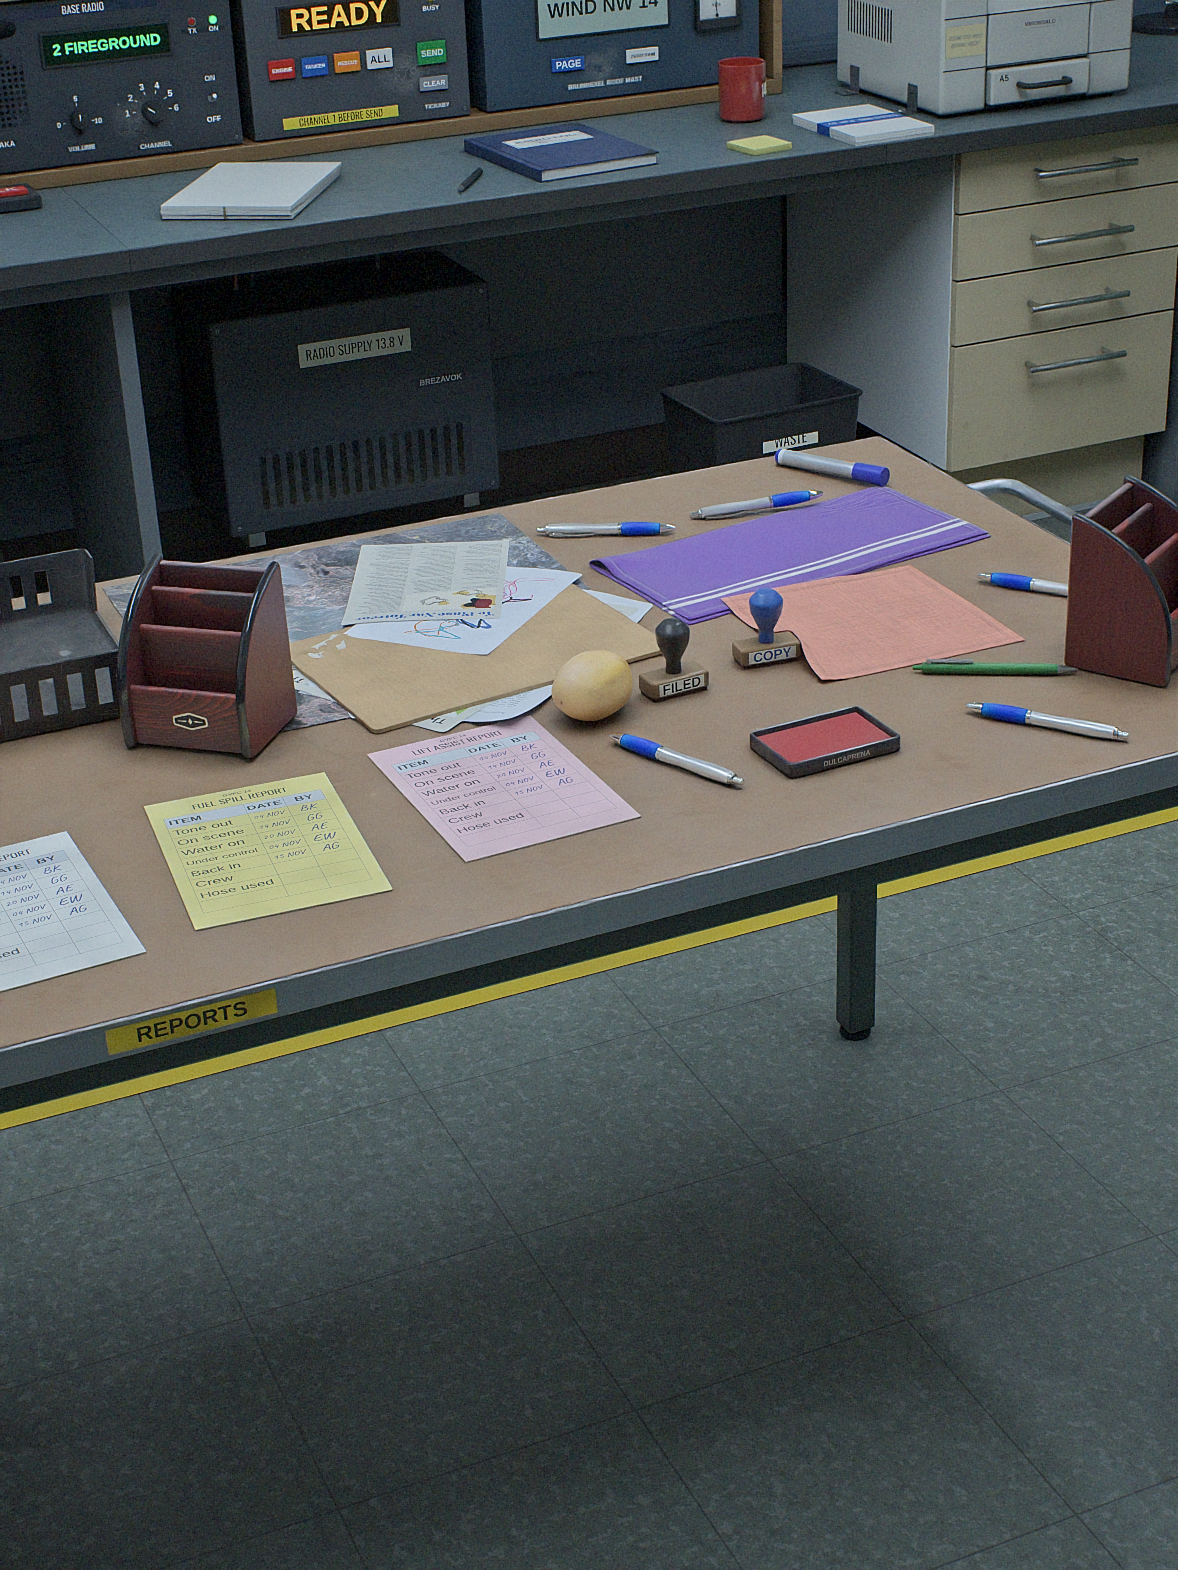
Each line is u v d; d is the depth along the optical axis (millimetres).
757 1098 2797
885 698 2030
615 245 4457
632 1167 2685
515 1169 2690
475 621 2197
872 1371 2368
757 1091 2809
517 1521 2204
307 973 1667
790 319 4676
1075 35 4039
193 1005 1639
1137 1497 2200
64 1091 1672
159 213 3623
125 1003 1639
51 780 1952
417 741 1991
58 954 1699
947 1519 2185
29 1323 2483
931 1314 2441
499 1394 2359
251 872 1796
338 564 2352
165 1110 2821
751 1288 2489
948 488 2481
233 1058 2912
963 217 4035
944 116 4025
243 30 3842
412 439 4172
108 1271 2555
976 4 3940
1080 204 4120
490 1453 2285
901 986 3003
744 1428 2302
